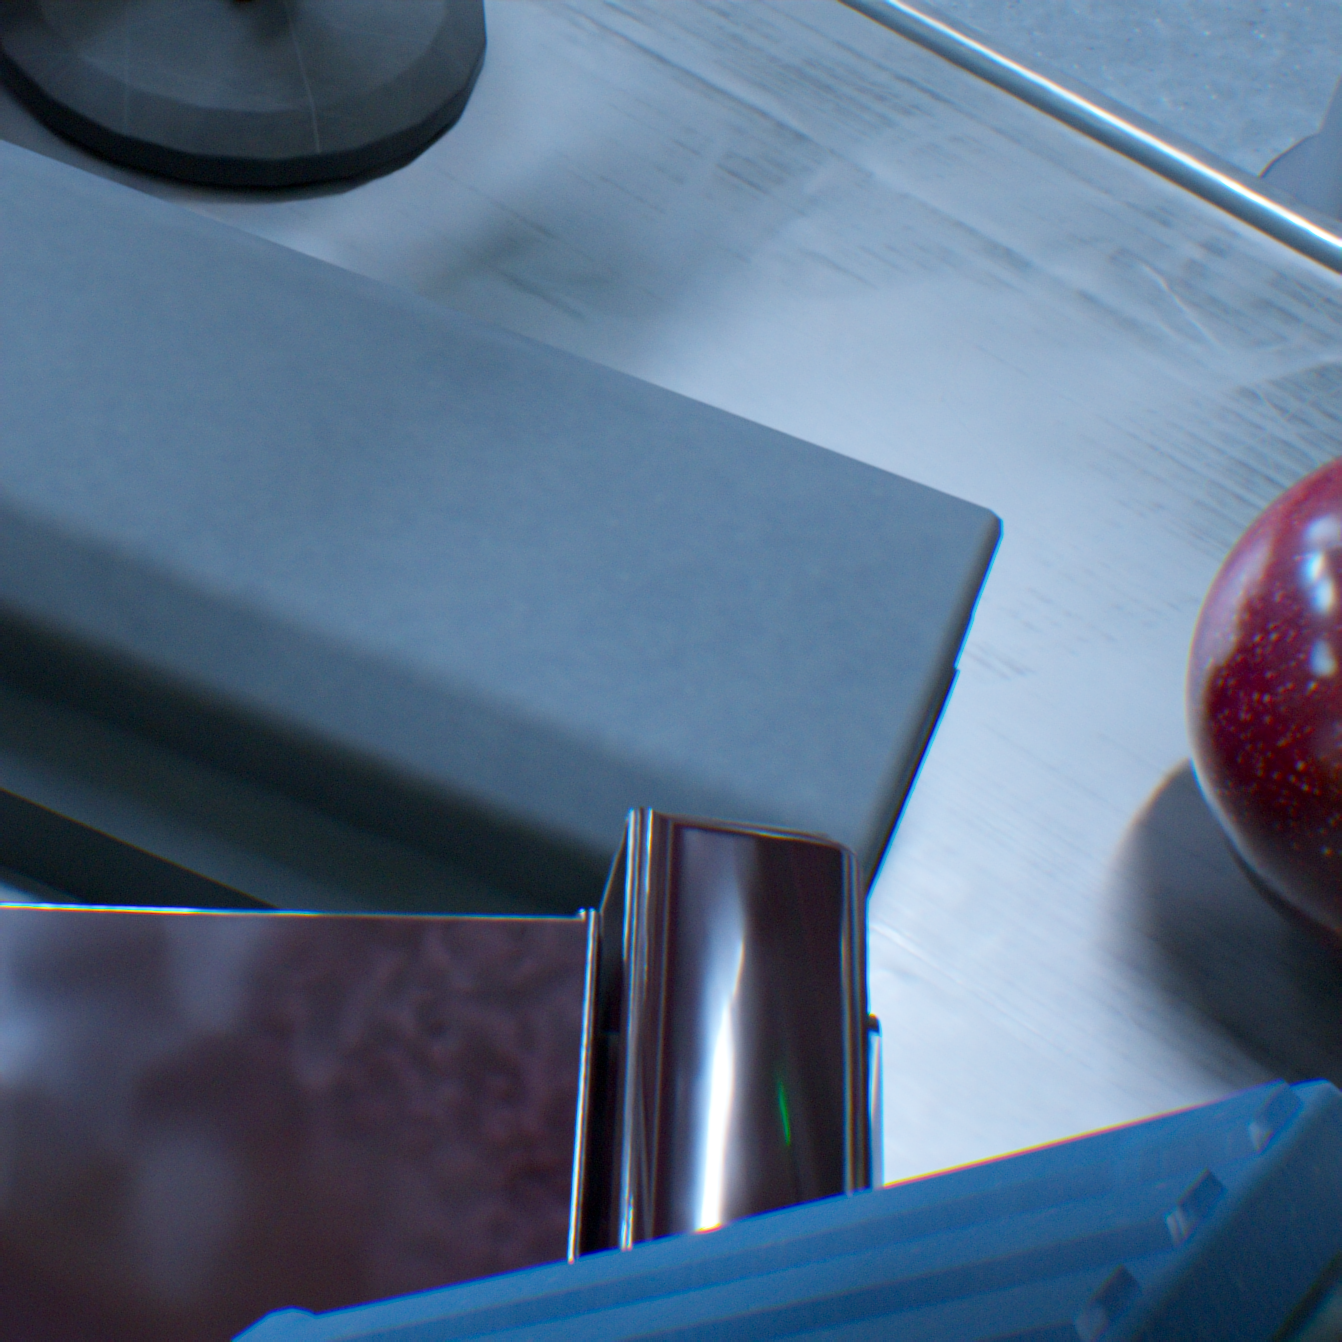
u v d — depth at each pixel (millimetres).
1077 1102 294
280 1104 155
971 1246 74
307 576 290
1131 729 332
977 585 298
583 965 160
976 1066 297
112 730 297
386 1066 156
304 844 292
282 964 162
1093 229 396
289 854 292
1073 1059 298
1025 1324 66
